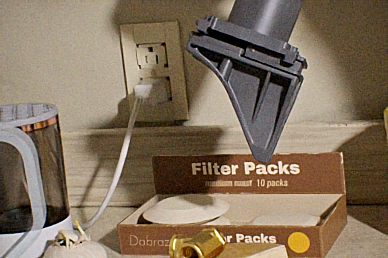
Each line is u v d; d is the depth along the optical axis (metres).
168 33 1.187
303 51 1.151
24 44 1.251
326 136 1.127
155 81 1.186
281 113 0.910
